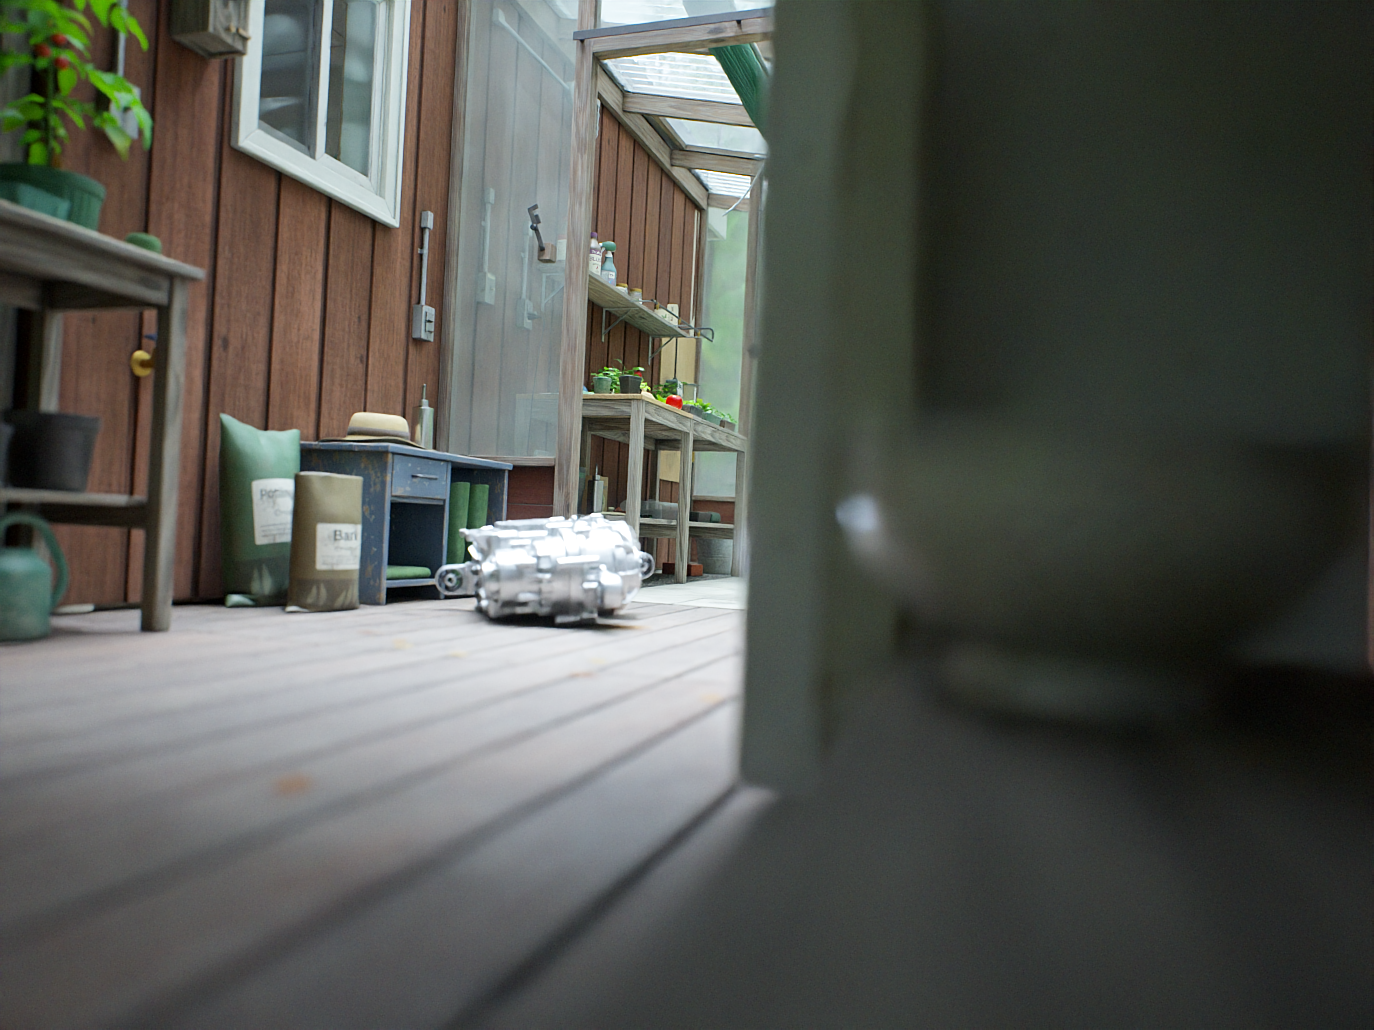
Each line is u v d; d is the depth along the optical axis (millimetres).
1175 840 226
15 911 611
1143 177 747
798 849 207
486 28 3879
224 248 2653
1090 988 148
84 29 2222
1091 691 411
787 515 826
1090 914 178
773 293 836
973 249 785
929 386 792
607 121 5028
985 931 168
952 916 174
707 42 3389
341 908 646
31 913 609
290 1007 509
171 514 1986
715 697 1515
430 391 3613
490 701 1409
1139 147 748
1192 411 732
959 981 148
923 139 681
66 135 2101
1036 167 771
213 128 2600
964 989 146
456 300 3681
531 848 775
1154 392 740
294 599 2510
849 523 690
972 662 457
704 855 778
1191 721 389
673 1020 132
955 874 196
